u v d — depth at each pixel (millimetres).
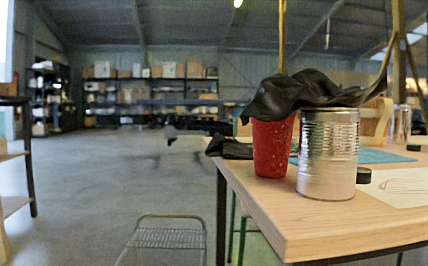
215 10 8109
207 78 9953
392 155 599
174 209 2248
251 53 10953
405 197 316
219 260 947
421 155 611
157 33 9547
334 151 306
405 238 249
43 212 2048
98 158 4311
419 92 2773
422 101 2781
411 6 7542
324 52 11203
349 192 314
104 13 8071
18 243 1525
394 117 811
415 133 4276
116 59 10303
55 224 1850
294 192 351
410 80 11799
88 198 2439
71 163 3890
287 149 414
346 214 274
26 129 1865
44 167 3579
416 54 10979
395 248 308
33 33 6717
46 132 6808
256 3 7890
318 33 9500
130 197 2514
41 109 6592
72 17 8129
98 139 6688
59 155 4483
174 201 2439
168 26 9123
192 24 8907
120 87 10101
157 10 8117
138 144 5926
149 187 2842
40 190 2590
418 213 264
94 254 1495
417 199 306
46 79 7572
